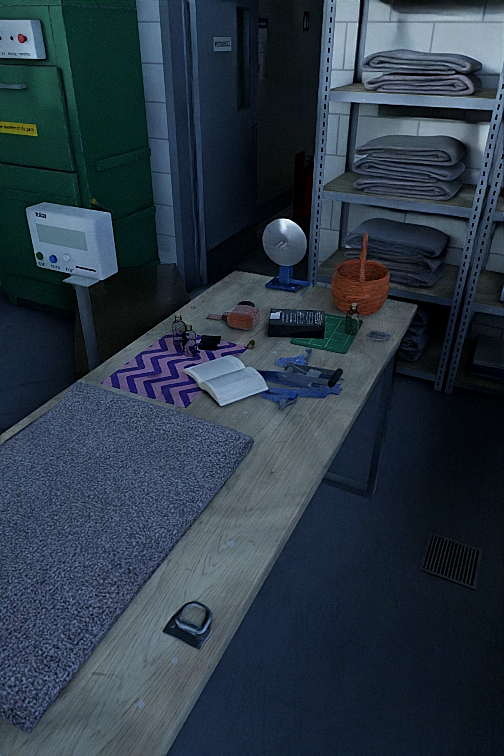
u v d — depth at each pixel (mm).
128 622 891
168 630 876
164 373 1533
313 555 2104
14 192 3375
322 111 2625
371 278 1928
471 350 3253
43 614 880
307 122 5687
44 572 949
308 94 5539
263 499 1126
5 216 3529
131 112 3357
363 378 1518
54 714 771
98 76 3050
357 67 2918
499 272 3087
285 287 2019
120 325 2745
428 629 1847
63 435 1268
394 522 2247
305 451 1255
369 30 2817
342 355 1625
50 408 1391
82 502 1089
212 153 3932
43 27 2820
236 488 1152
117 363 1579
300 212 5869
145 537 1012
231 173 4266
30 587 923
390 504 2332
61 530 1028
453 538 2178
